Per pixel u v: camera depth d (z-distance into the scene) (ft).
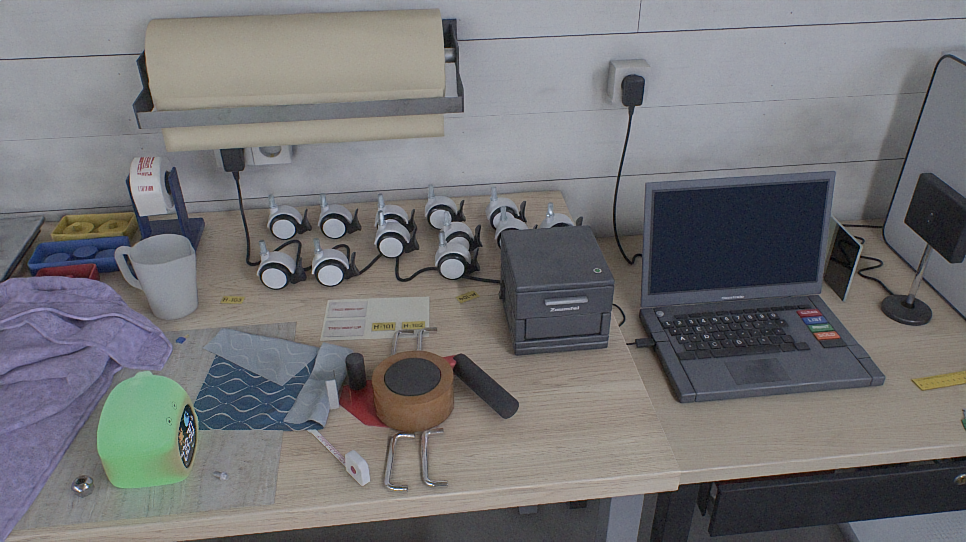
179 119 3.946
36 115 4.504
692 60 4.800
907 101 5.141
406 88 4.083
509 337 3.894
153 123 3.941
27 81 4.392
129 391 2.970
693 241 4.486
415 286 4.265
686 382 4.088
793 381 4.090
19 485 3.110
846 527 6.359
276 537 6.435
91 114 4.539
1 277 4.166
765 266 4.594
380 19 4.016
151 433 2.900
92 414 3.456
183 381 3.632
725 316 4.540
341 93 4.058
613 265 5.139
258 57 3.911
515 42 4.603
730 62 4.837
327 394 3.469
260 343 3.830
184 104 3.986
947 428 3.905
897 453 3.793
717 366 4.191
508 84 4.742
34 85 4.409
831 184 4.471
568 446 3.288
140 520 2.986
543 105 4.846
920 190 4.431
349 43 3.953
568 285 3.553
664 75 4.832
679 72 4.833
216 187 4.888
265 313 4.069
